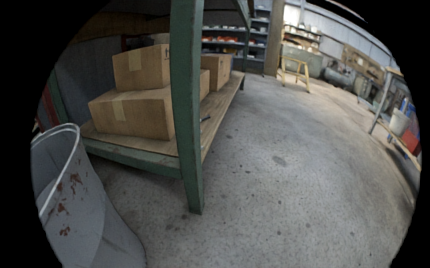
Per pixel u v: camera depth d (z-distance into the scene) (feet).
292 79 8.828
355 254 1.081
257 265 1.153
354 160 2.499
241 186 1.872
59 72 0.917
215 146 2.429
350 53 10.644
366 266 0.909
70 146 0.619
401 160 2.910
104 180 1.686
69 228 0.283
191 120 0.825
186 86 0.695
